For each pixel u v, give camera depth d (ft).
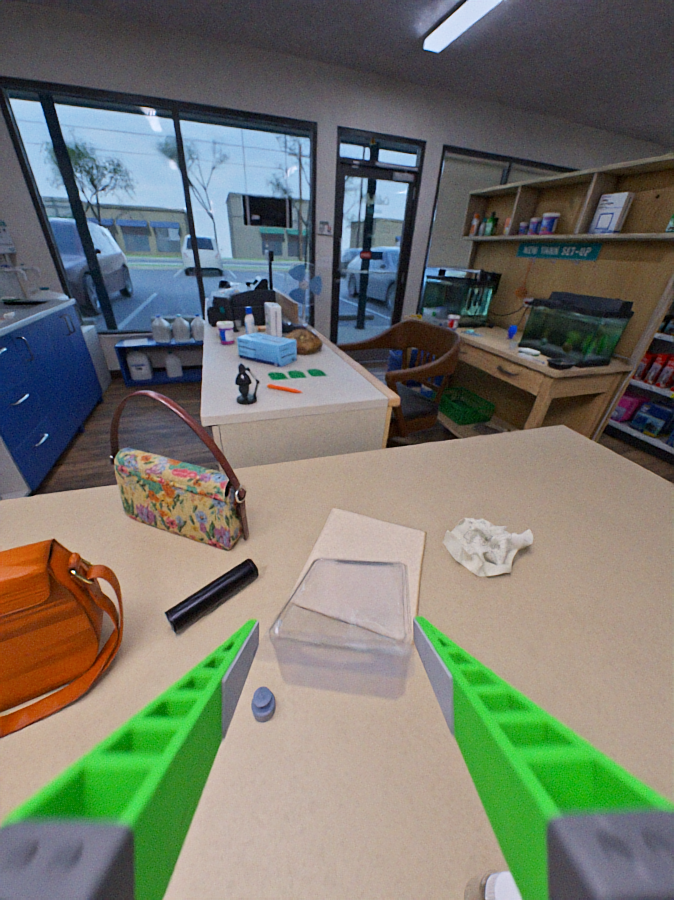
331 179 10.564
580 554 2.203
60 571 1.259
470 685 0.346
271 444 3.273
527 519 2.483
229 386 3.537
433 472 2.971
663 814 0.184
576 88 9.611
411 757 1.272
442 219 12.451
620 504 2.682
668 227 4.586
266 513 2.424
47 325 7.027
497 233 7.900
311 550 2.144
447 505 2.586
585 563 2.138
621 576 2.058
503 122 11.261
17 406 5.666
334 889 0.989
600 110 10.889
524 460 3.213
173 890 0.973
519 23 7.074
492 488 2.801
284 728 1.335
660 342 8.851
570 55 8.068
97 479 6.654
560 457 3.291
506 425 8.150
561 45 7.711
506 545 2.035
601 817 0.184
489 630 1.727
